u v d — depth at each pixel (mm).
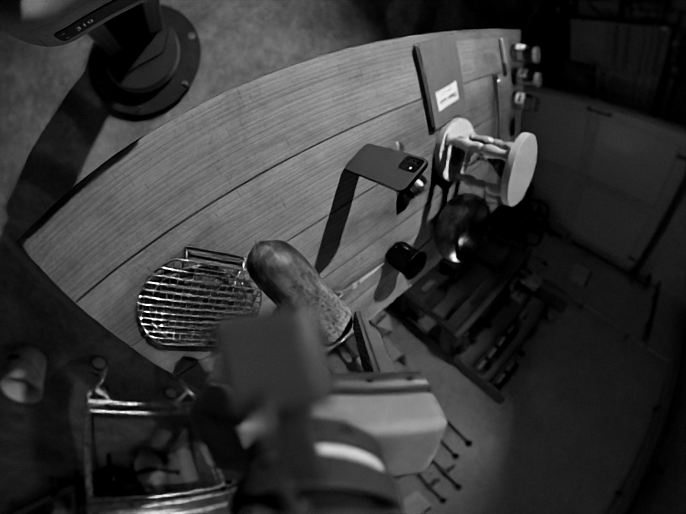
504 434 1419
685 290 1175
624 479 706
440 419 104
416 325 2304
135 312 393
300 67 368
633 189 1459
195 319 475
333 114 442
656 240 1364
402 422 103
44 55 461
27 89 475
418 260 722
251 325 52
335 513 54
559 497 879
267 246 220
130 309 385
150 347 439
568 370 1531
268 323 52
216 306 491
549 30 1977
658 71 1103
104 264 329
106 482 1346
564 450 1110
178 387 1585
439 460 1457
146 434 1595
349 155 503
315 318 56
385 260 730
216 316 501
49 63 490
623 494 620
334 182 514
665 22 806
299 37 1027
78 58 560
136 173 309
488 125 732
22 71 429
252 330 52
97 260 319
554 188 2342
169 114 906
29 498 947
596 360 1453
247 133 378
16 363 670
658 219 1288
